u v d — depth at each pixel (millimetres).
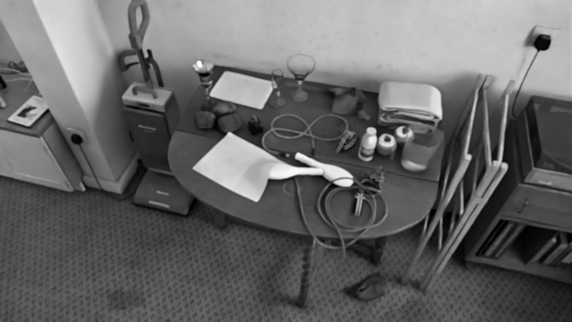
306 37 1748
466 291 2032
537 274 1936
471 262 2055
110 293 2011
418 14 1553
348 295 2016
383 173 1485
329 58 1796
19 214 2290
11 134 2008
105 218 2280
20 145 2079
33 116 1998
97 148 2126
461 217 1568
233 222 2272
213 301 1992
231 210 1433
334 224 1383
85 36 1833
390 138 1548
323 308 1975
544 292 2029
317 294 2019
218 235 2220
